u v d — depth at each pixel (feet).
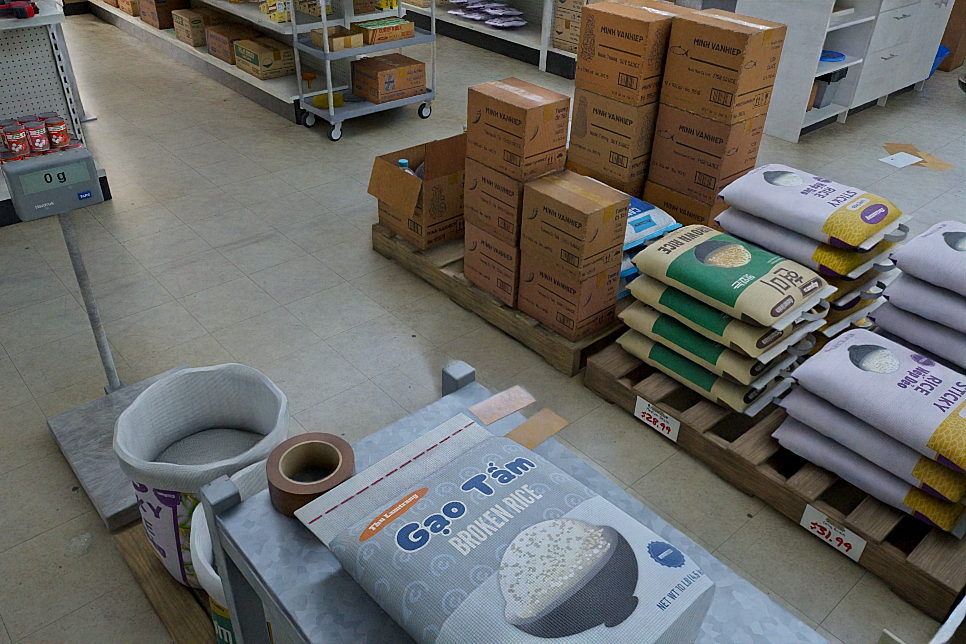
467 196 9.331
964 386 6.650
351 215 12.300
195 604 6.079
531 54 19.713
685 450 7.971
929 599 6.328
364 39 14.783
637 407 8.231
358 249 11.369
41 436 7.875
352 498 3.097
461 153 10.207
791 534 7.076
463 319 9.894
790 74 15.186
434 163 9.964
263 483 5.457
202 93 17.178
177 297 10.138
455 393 3.995
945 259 7.227
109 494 6.901
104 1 21.759
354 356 9.166
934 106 17.889
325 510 3.036
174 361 8.985
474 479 3.011
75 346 9.175
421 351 9.288
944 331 7.440
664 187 10.017
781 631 2.880
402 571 2.672
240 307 9.981
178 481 5.375
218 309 9.927
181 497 5.528
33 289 10.202
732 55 8.662
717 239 8.091
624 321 8.364
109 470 7.147
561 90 18.106
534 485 2.997
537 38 19.777
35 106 12.009
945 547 6.477
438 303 10.195
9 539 6.779
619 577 2.636
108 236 11.486
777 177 8.644
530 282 9.021
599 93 9.927
